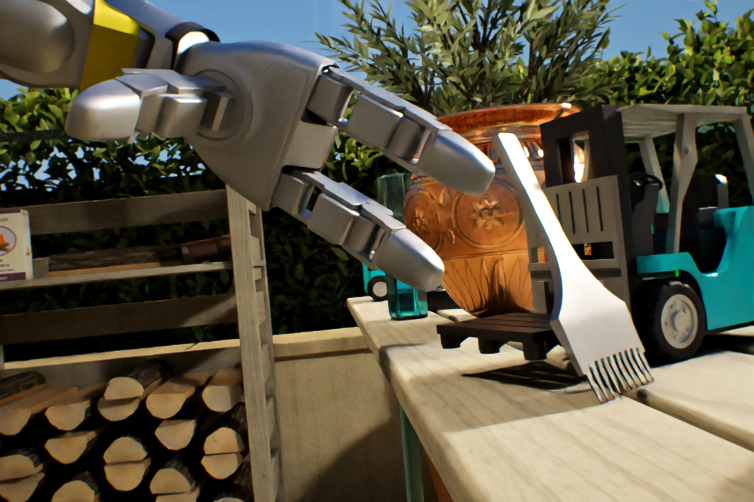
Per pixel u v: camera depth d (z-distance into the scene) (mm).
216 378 1798
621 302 230
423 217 423
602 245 258
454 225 406
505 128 413
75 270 1751
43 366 1960
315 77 340
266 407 1826
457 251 413
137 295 2482
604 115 254
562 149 284
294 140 354
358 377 2066
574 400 205
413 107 347
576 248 282
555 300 210
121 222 1989
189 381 1799
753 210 276
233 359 1999
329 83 344
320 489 2047
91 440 1649
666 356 248
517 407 202
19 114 2539
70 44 347
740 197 2666
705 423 174
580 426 175
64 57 349
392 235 349
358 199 366
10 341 1956
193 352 1992
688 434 160
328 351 2033
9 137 1550
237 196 1642
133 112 293
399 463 2066
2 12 326
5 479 1591
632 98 2588
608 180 245
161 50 351
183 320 1993
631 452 150
